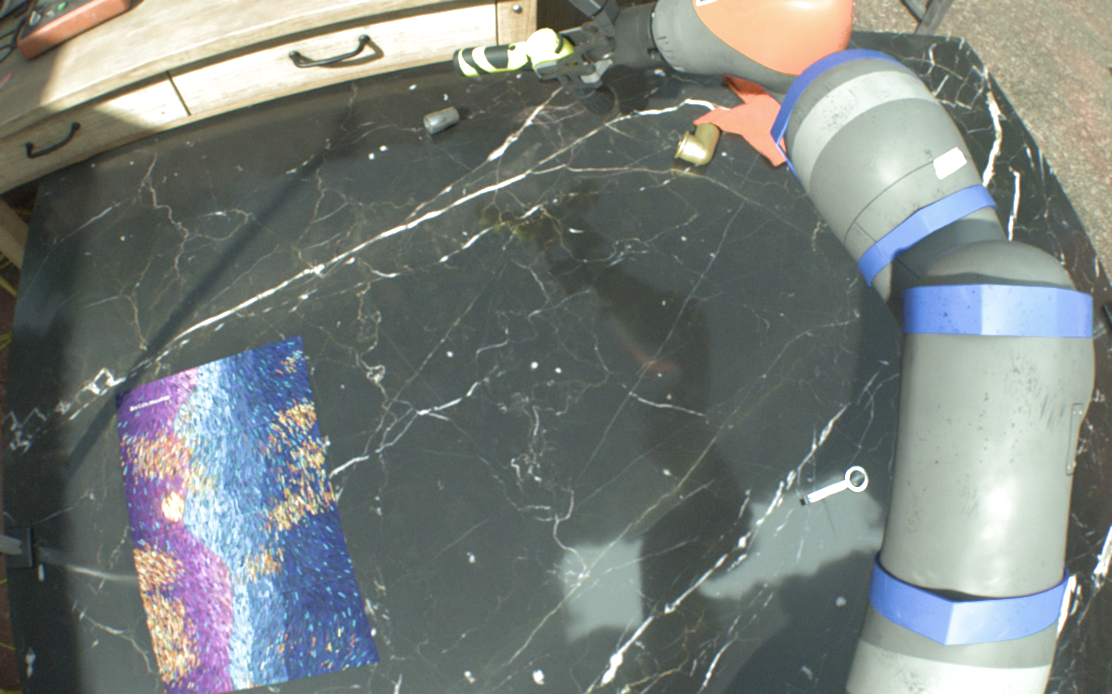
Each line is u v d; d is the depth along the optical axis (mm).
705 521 762
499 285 868
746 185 951
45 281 842
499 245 891
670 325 857
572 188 932
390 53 1097
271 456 765
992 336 281
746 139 985
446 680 677
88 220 888
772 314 871
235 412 783
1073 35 2525
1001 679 265
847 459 797
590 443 793
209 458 758
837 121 429
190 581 696
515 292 865
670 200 933
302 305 845
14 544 661
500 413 802
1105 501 779
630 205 926
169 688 638
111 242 873
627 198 930
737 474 785
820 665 695
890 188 409
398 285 862
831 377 839
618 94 1009
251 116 972
